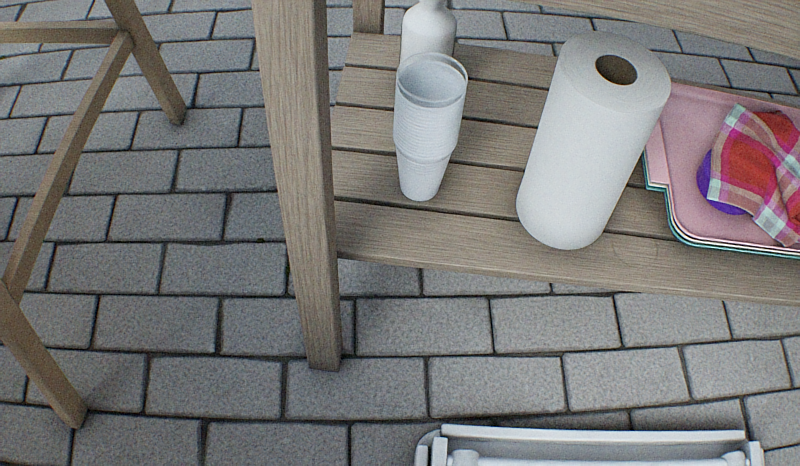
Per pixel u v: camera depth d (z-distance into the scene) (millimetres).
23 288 713
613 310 999
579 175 660
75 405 826
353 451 866
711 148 805
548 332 975
